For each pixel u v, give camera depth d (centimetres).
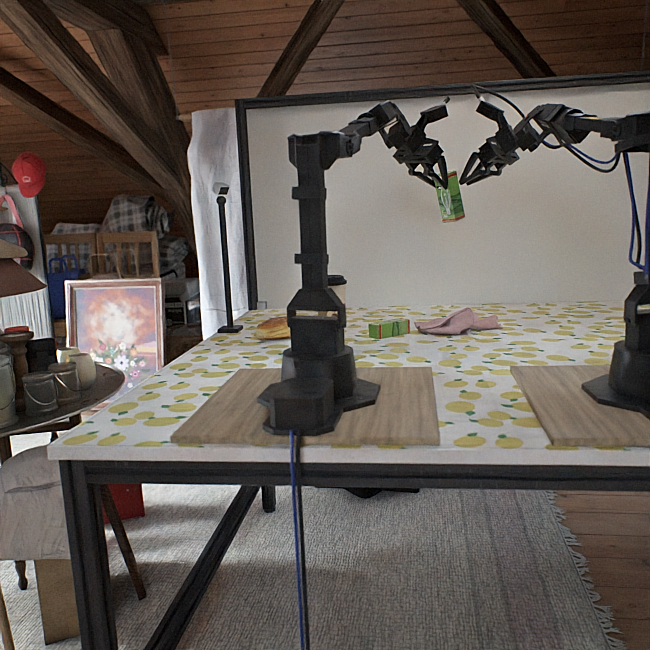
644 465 87.0
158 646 129.7
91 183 509.9
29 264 358.9
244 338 173.2
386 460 91.6
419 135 138.1
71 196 529.1
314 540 210.1
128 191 518.6
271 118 210.3
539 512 221.9
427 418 99.3
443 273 212.1
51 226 577.3
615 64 372.2
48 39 267.8
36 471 163.3
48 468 164.1
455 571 189.0
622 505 225.4
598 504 226.9
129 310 357.4
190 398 120.1
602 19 343.1
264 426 96.9
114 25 313.6
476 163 204.5
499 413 104.1
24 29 261.4
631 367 101.5
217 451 94.8
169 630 134.5
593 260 205.1
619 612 168.2
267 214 216.2
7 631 154.7
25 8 250.3
